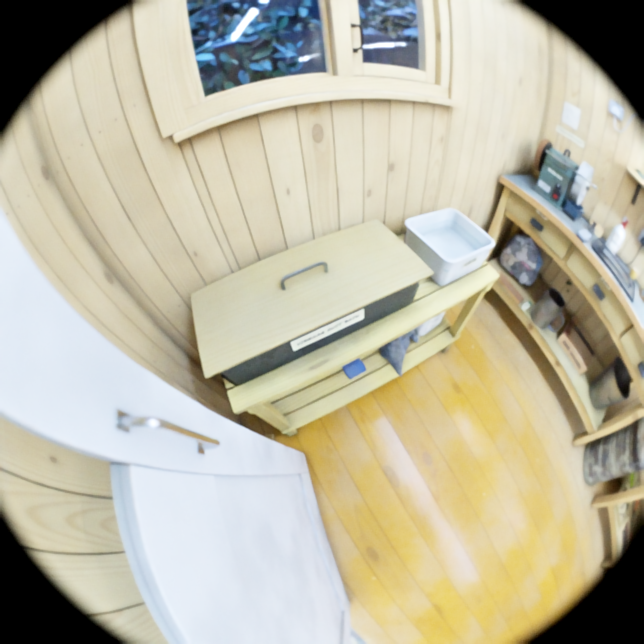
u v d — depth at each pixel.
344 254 0.680
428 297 0.764
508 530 0.687
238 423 1.135
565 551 0.392
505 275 1.275
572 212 0.639
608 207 0.497
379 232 0.726
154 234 0.503
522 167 0.882
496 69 0.359
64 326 0.102
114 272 0.499
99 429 0.115
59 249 0.264
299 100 0.377
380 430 1.127
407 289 0.660
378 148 0.598
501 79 0.400
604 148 0.309
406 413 1.159
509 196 0.889
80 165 0.242
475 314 1.429
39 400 0.064
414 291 0.692
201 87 0.297
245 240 0.670
